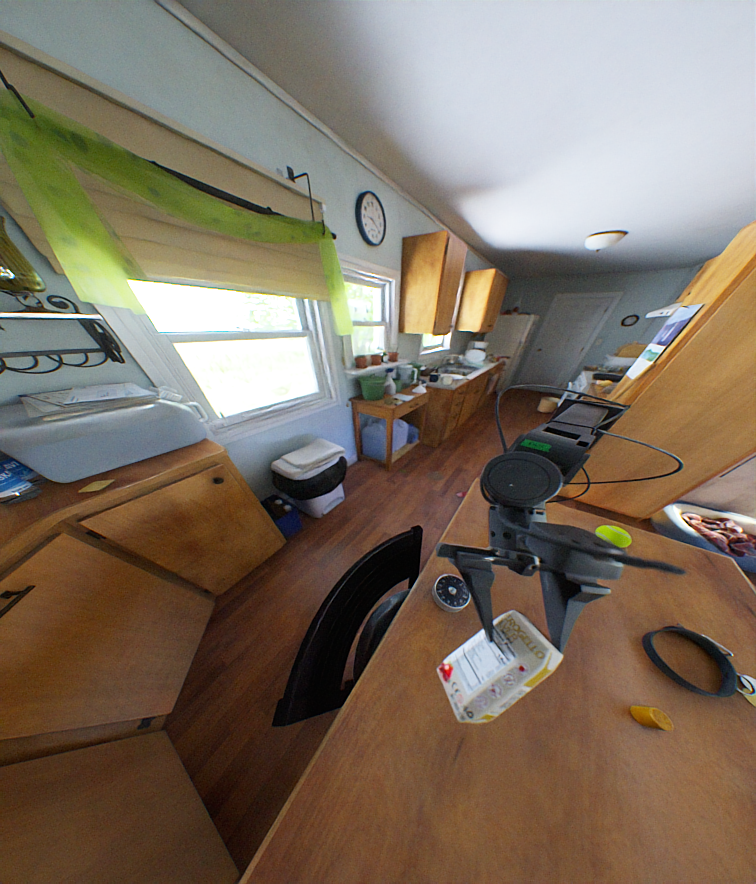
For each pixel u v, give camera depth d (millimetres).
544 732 313
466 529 619
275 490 1558
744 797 273
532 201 1458
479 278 2471
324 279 1135
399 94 789
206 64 646
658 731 316
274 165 854
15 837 357
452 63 692
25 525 496
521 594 473
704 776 285
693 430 1161
